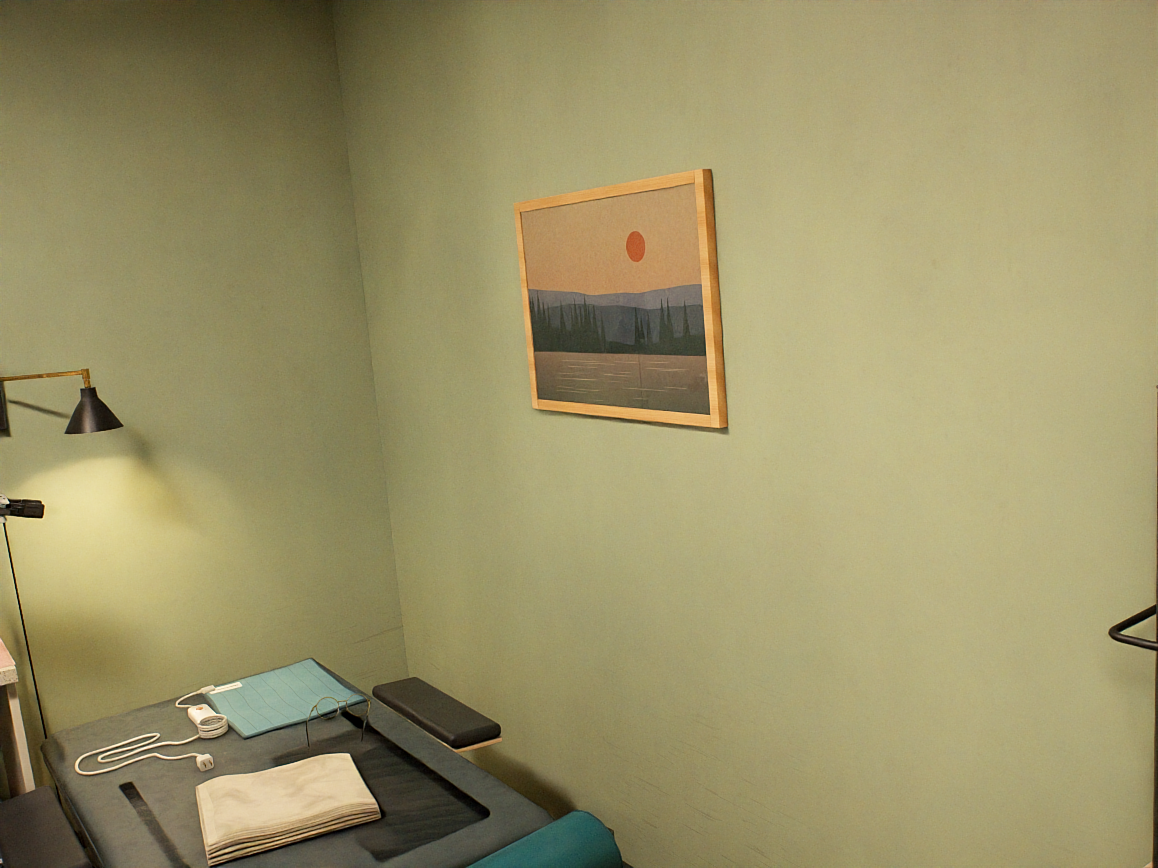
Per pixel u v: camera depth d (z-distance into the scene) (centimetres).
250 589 298.7
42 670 268.5
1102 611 140.7
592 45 207.8
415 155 272.8
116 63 266.9
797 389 178.8
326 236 303.2
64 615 270.6
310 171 298.8
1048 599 146.9
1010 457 148.2
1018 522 148.8
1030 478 146.2
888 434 164.9
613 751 243.0
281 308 297.3
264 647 302.5
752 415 188.6
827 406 174.1
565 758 261.0
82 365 268.3
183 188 279.1
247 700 259.7
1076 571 142.8
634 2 195.9
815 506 179.8
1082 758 146.5
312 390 304.6
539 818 193.7
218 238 285.5
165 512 283.3
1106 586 139.6
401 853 197.1
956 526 157.4
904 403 161.5
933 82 148.3
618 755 241.5
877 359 164.2
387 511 321.6
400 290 292.0
